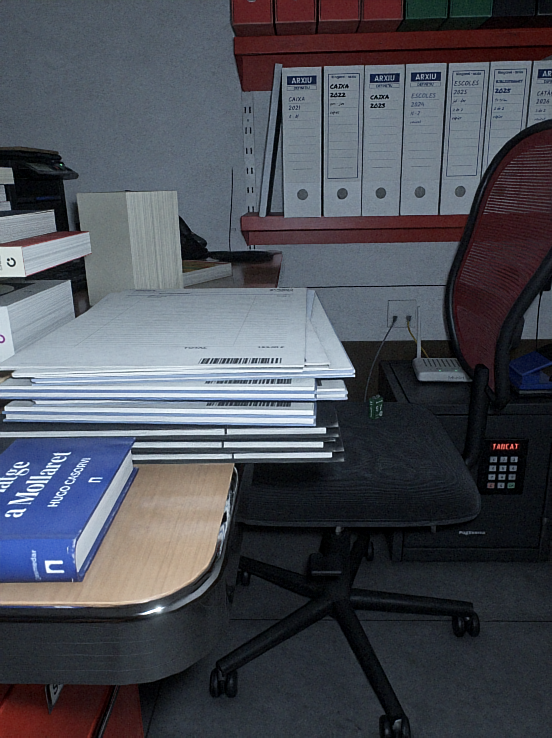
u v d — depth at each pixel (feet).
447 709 3.572
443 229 5.307
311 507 3.011
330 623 4.283
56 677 0.907
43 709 1.629
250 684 3.779
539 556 4.896
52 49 5.006
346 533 3.871
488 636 4.132
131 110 5.133
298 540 5.278
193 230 5.428
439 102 4.201
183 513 1.121
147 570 0.958
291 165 4.371
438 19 3.993
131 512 1.128
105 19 4.925
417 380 5.047
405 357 5.692
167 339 1.514
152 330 1.609
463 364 3.857
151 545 1.024
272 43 4.354
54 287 1.936
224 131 5.161
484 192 3.898
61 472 1.121
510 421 4.542
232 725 3.497
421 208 4.427
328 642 4.108
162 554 0.999
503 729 3.436
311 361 1.320
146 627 0.881
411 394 4.724
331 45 4.346
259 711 3.585
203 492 1.195
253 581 4.750
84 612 0.884
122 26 4.936
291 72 4.179
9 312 1.644
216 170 5.262
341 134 4.287
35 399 1.322
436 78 4.155
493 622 4.260
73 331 1.616
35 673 0.906
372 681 3.436
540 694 3.662
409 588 4.631
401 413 4.037
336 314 5.625
